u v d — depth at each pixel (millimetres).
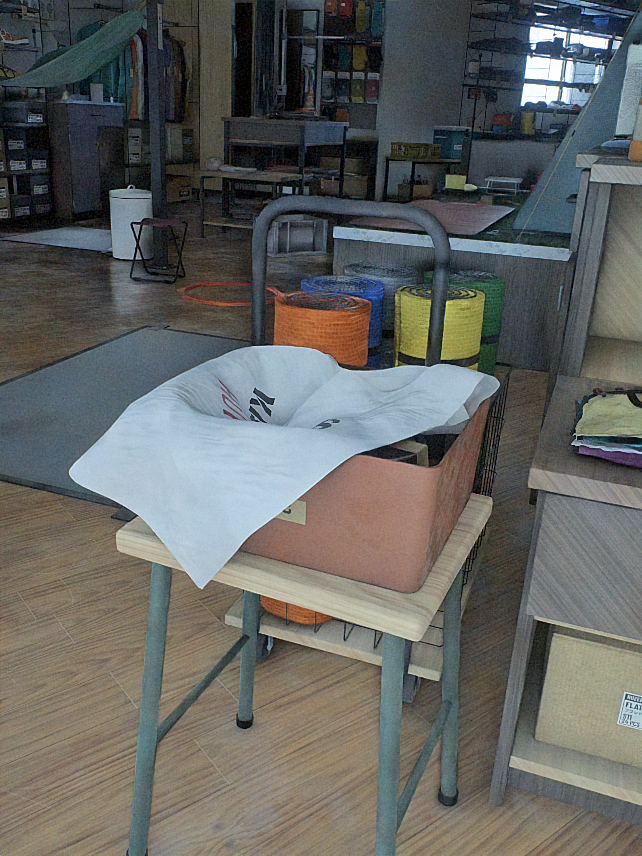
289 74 7824
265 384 915
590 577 881
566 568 888
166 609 830
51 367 2684
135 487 743
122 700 1204
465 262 2894
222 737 1143
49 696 1205
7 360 2747
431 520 672
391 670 724
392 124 7743
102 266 4422
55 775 1064
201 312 3530
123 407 2361
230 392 853
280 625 1243
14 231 5449
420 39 7624
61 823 993
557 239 3026
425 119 7975
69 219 5949
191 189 7531
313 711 1201
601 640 974
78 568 1540
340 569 716
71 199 5892
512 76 8068
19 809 1010
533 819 1034
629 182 1039
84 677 1248
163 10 7215
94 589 1476
